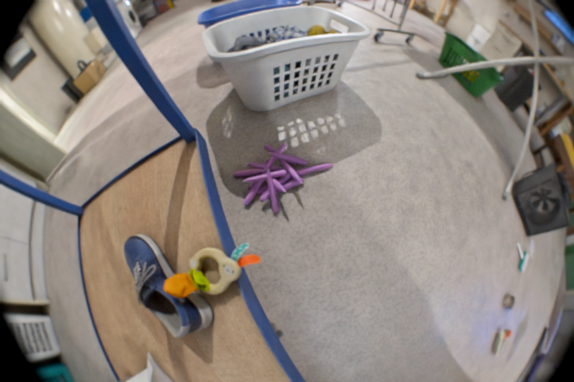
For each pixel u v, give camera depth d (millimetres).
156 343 167
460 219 419
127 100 670
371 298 356
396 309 338
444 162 497
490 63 326
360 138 522
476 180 472
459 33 1540
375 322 330
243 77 386
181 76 690
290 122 543
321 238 415
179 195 271
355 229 422
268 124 540
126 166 496
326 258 397
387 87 632
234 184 466
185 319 147
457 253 379
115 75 892
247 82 407
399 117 565
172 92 640
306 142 514
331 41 345
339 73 522
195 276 189
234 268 207
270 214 437
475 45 1271
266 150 504
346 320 337
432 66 783
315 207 443
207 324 185
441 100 636
